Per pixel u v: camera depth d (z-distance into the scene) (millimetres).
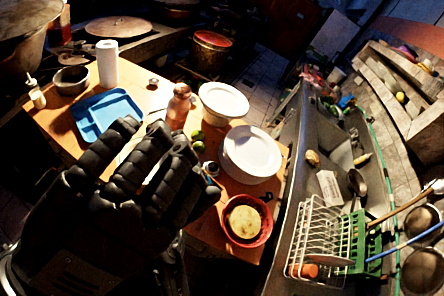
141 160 75
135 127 87
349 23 1977
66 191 51
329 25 2160
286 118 1422
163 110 767
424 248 368
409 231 471
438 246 326
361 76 1581
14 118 506
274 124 2519
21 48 412
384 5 1488
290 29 4029
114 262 60
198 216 111
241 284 920
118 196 62
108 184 63
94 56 852
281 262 549
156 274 249
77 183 55
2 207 756
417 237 404
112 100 680
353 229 691
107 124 624
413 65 587
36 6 316
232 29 1862
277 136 1637
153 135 85
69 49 840
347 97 1592
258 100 2740
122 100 715
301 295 519
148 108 744
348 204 844
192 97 853
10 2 234
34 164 994
